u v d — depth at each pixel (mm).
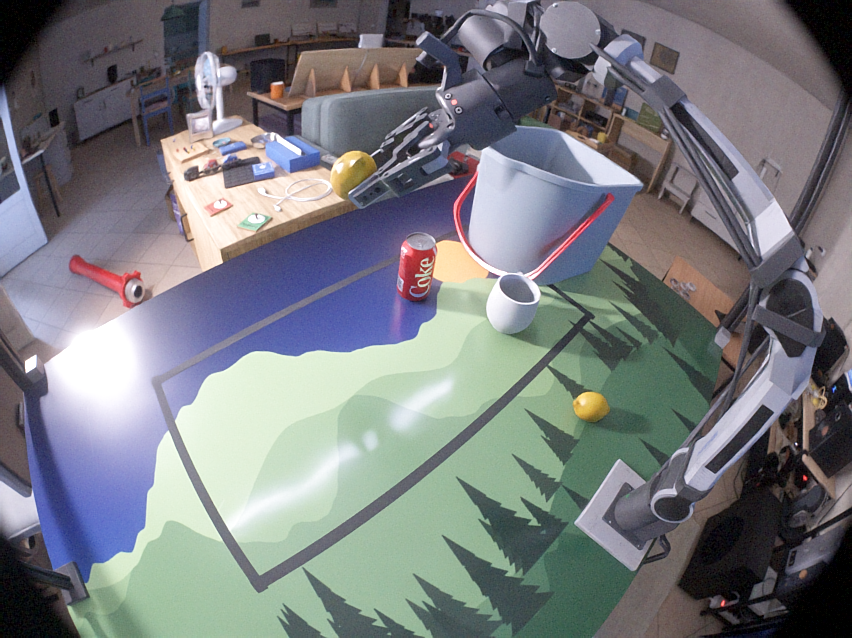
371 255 762
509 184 629
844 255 991
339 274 708
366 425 498
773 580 558
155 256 1776
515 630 306
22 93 1514
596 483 465
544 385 587
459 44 4890
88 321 1354
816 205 2059
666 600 819
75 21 1914
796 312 153
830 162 317
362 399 527
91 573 220
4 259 1326
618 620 791
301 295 655
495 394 564
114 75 3177
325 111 1498
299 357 561
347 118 1549
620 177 714
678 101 180
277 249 739
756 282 173
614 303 770
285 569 334
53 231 1830
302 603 307
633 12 2734
